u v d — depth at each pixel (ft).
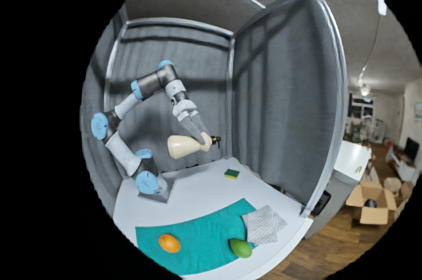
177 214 0.665
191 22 1.200
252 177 1.715
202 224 0.659
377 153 5.184
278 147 1.403
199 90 1.798
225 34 1.815
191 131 0.811
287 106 1.270
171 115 1.470
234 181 1.574
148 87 0.593
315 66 0.892
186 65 1.507
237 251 0.342
